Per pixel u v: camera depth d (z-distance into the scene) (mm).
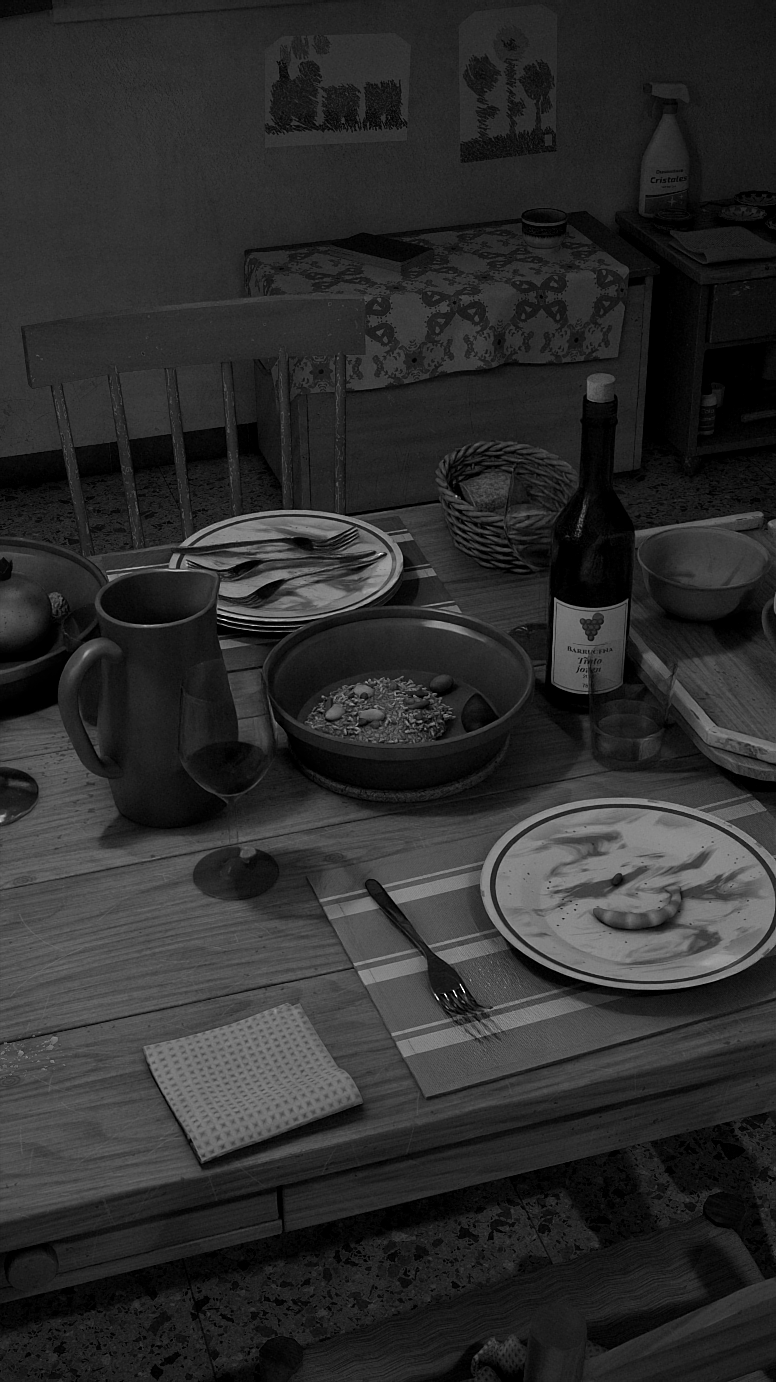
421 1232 2126
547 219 3675
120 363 2204
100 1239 1287
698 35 3781
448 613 1697
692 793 1565
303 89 3592
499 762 1604
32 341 2144
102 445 3845
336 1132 1241
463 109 3710
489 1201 2164
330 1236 2123
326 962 1390
